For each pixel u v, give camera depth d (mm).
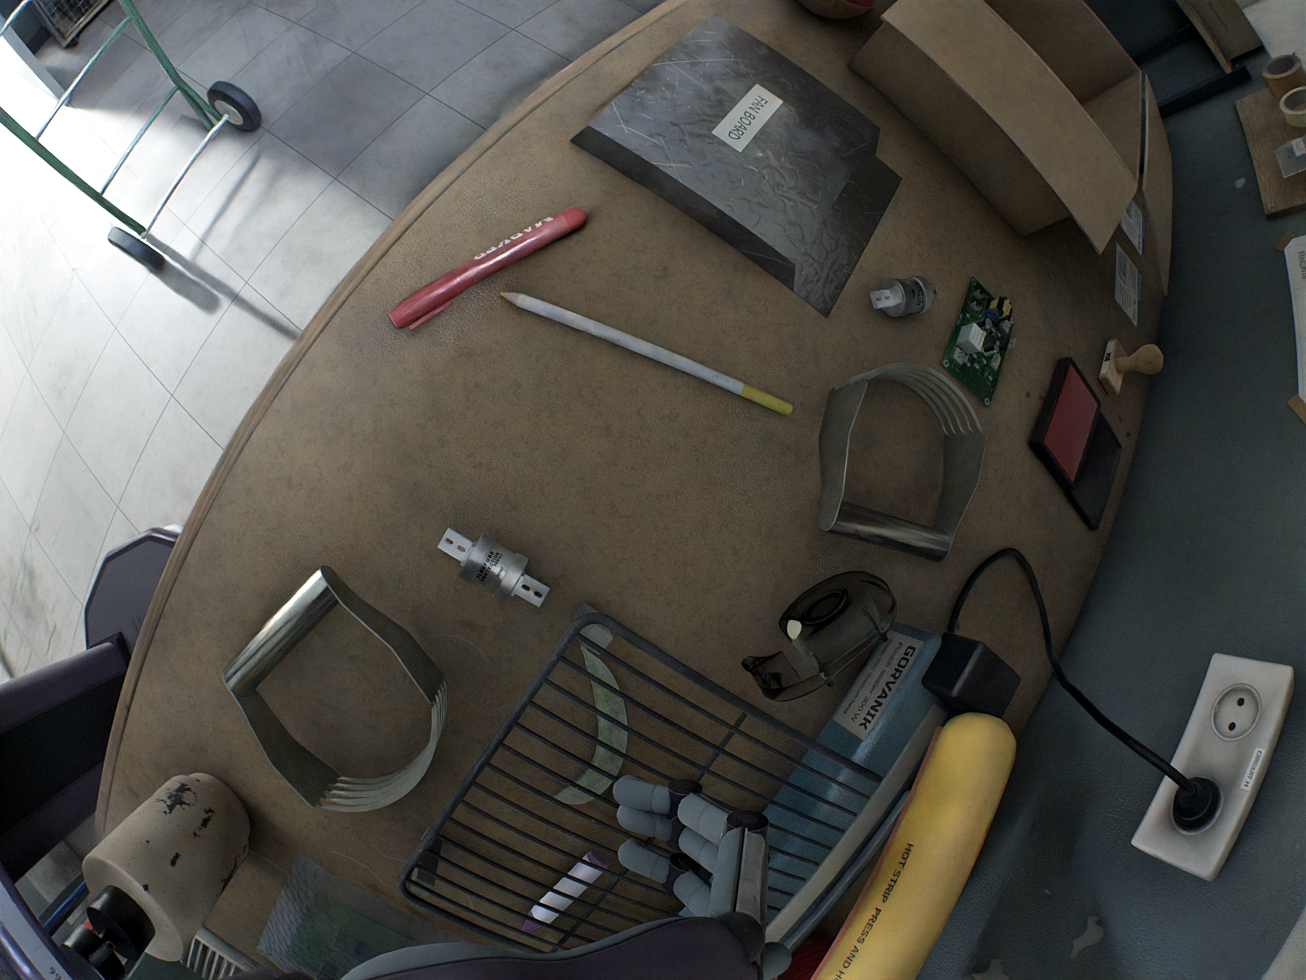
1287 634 220
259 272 951
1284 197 316
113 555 642
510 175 307
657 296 332
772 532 350
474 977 67
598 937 311
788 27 369
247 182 925
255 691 246
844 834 298
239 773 248
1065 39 376
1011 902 306
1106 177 285
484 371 304
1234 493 331
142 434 857
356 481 282
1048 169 285
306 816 260
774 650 350
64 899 292
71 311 754
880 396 376
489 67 1095
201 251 896
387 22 1006
